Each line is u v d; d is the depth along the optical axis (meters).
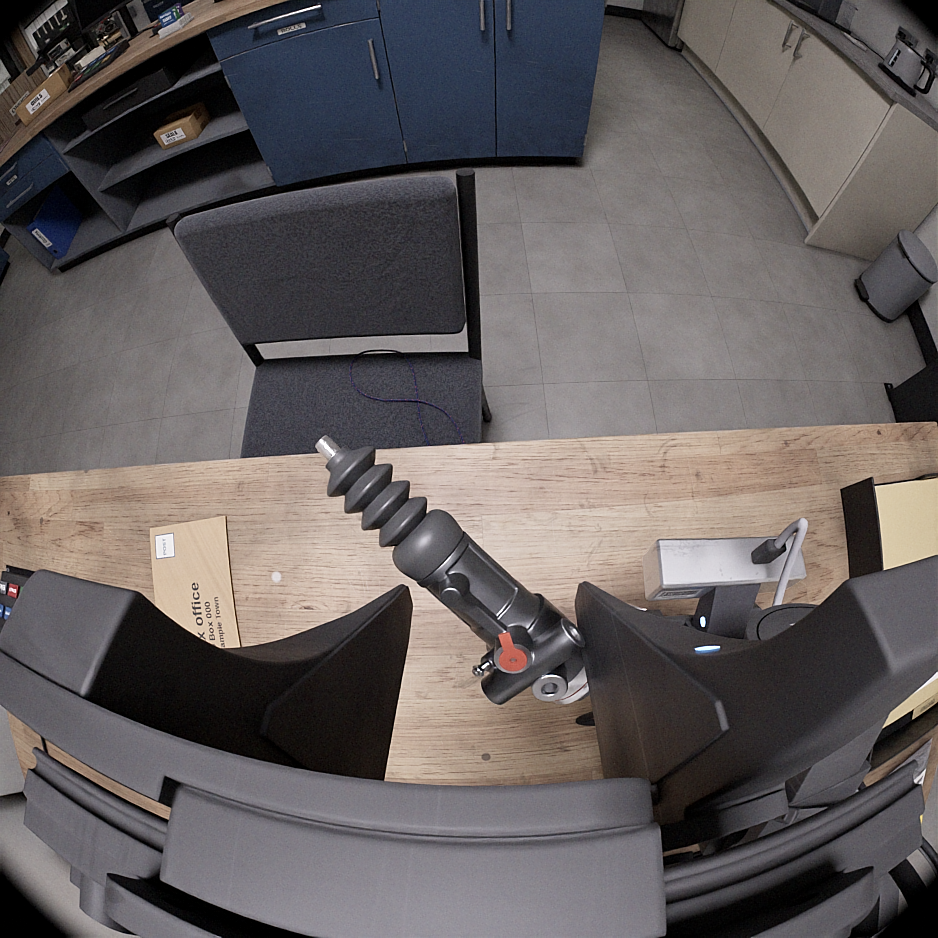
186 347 1.370
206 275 0.544
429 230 0.501
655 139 1.576
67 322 1.478
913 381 1.064
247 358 1.339
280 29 0.804
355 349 1.324
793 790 0.094
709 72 1.705
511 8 0.829
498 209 1.457
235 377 1.323
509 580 0.132
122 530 0.435
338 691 0.075
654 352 1.284
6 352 1.492
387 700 0.108
